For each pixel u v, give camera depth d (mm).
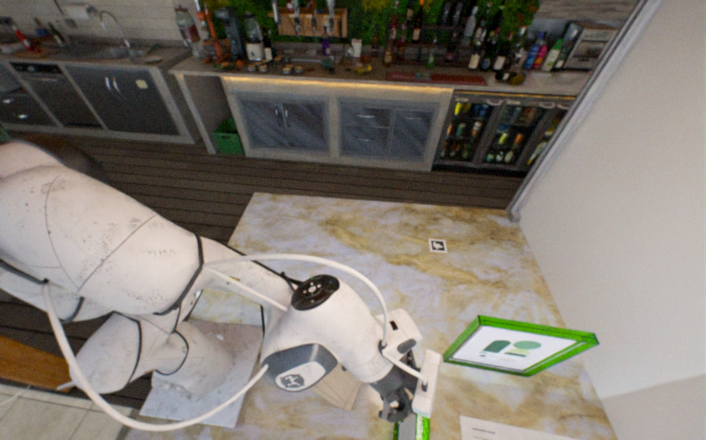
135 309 278
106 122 3284
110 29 3100
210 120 3058
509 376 790
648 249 654
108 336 470
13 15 3132
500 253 1099
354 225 1204
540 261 1046
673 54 633
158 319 516
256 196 1338
